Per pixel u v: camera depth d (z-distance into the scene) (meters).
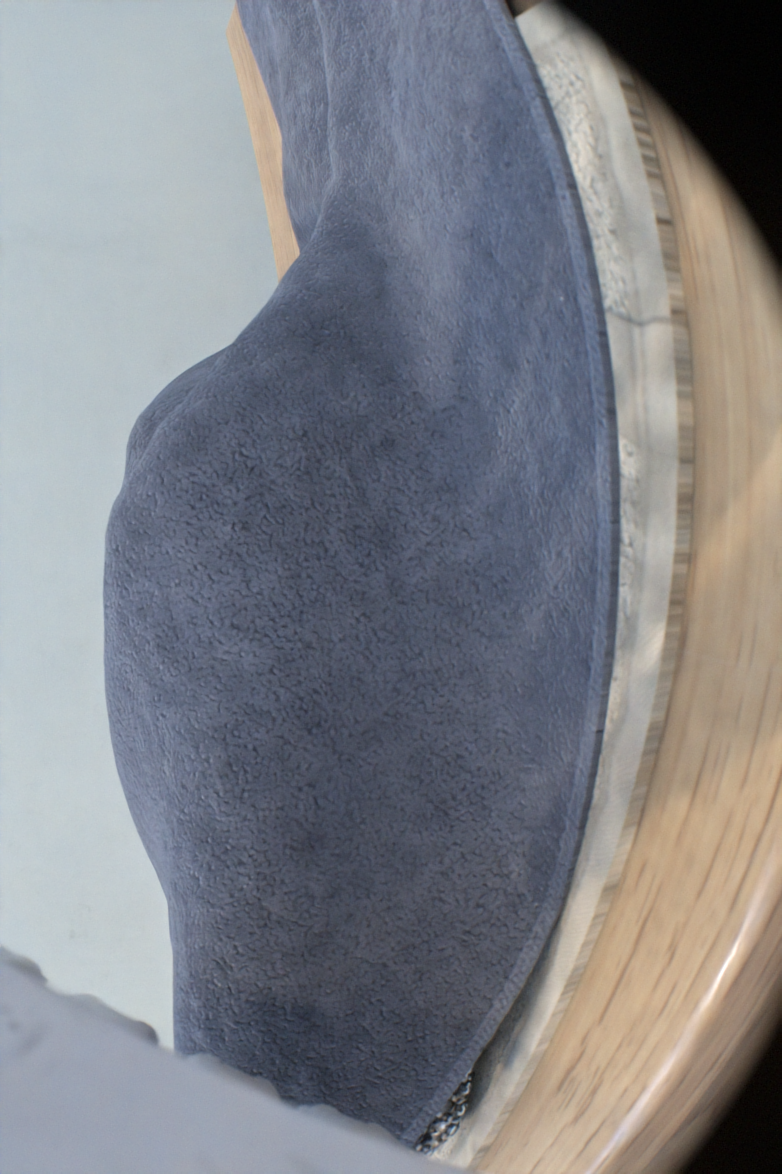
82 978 0.477
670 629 0.077
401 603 0.135
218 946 0.139
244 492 0.142
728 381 0.056
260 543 0.142
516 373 0.107
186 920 0.147
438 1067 0.116
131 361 0.339
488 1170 0.125
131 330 0.334
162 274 0.323
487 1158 0.127
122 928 0.458
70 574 0.379
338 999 0.128
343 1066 0.125
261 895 0.136
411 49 0.093
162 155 0.300
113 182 0.307
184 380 0.182
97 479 0.361
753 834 0.058
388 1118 0.119
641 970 0.082
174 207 0.310
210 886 0.142
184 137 0.295
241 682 0.143
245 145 0.294
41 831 0.435
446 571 0.131
